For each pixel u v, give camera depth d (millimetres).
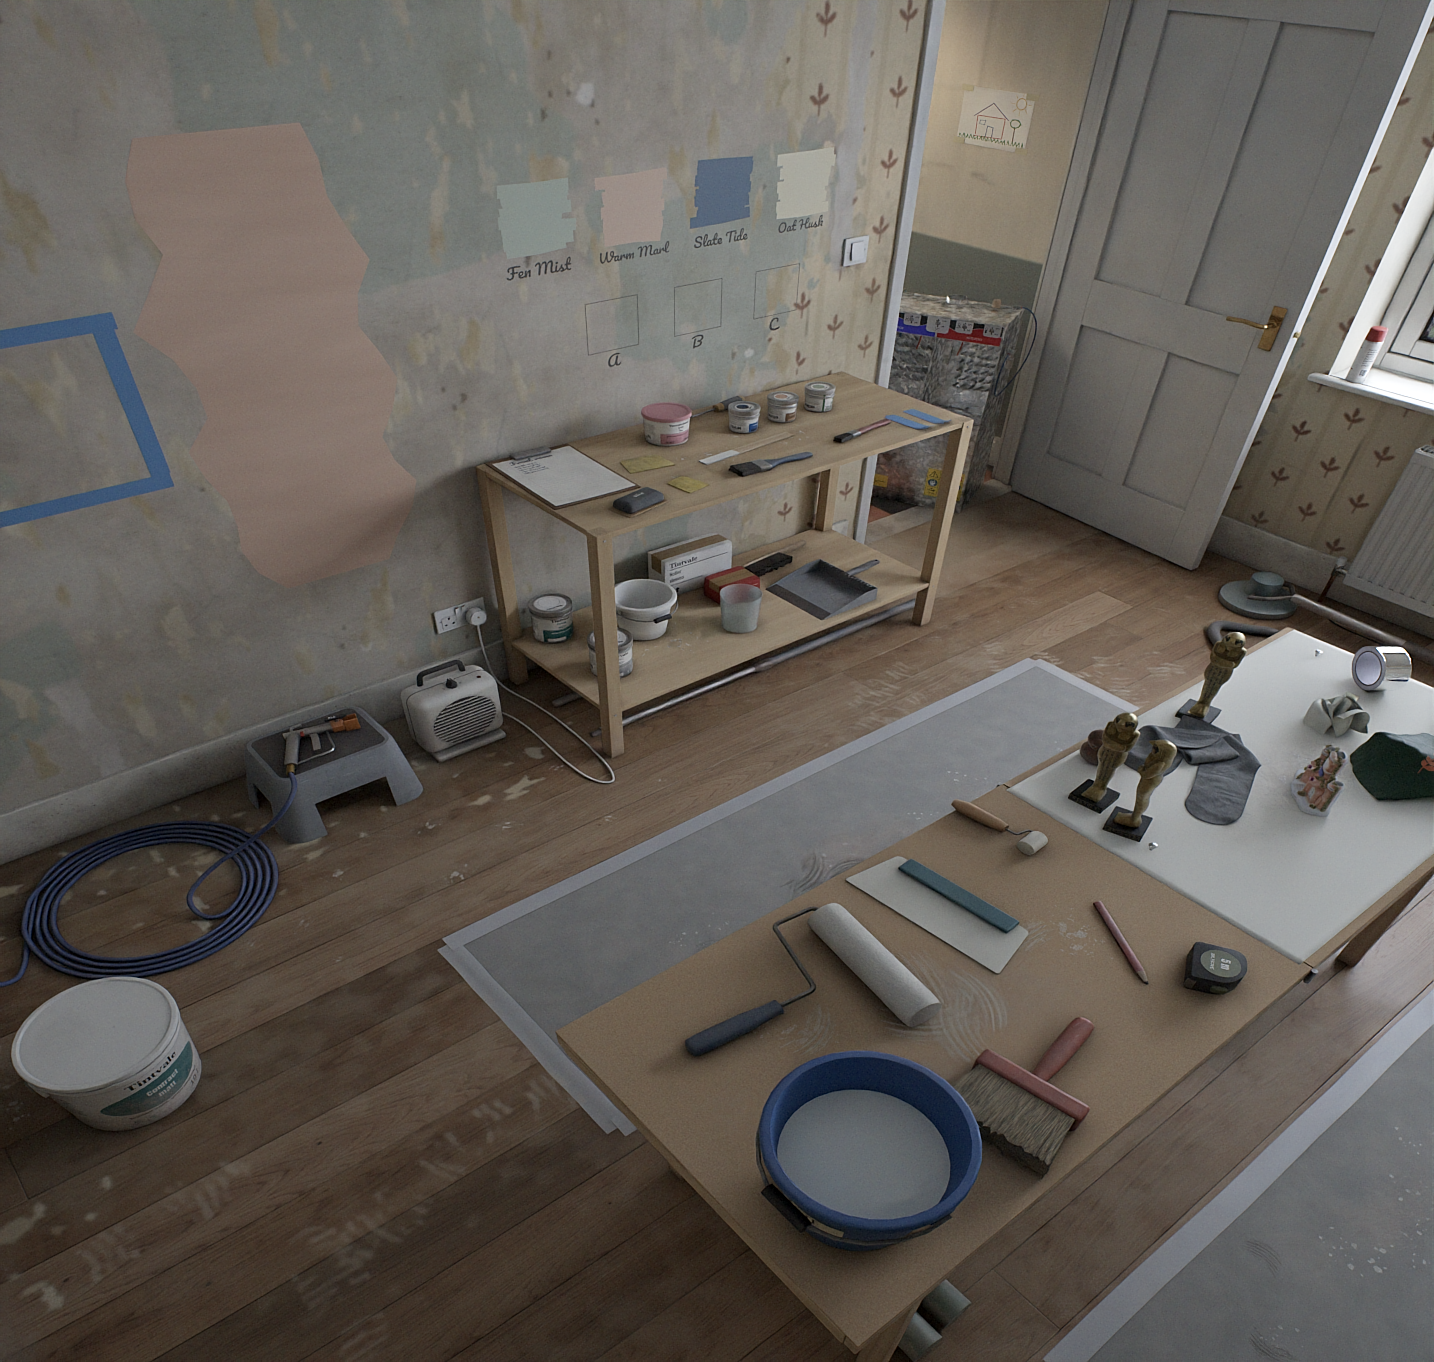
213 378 2263
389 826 2788
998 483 4462
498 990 2378
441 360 2548
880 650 3471
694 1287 1886
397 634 2972
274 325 2270
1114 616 3662
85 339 2075
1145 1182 2055
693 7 2385
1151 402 3731
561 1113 2148
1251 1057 2281
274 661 2787
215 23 1888
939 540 3336
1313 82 2914
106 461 2237
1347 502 3590
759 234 2872
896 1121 1295
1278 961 1637
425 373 2544
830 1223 1139
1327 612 3554
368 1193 2009
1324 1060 2278
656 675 3030
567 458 2791
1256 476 3778
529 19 2197
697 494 2651
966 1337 1827
